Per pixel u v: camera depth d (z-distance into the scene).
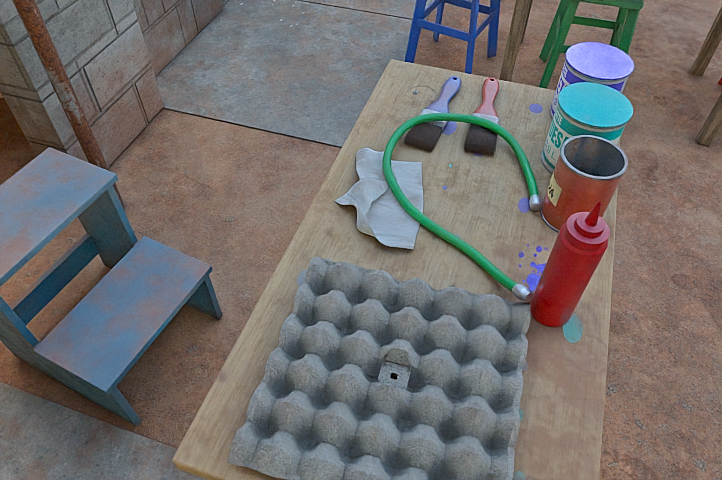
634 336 1.613
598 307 0.763
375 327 0.715
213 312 1.615
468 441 0.606
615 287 1.725
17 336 1.329
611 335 1.615
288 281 0.789
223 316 1.653
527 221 0.864
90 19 1.782
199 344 1.592
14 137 2.179
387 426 0.616
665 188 2.007
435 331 0.698
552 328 0.741
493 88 1.064
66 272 1.596
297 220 1.899
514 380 0.661
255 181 2.020
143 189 1.993
